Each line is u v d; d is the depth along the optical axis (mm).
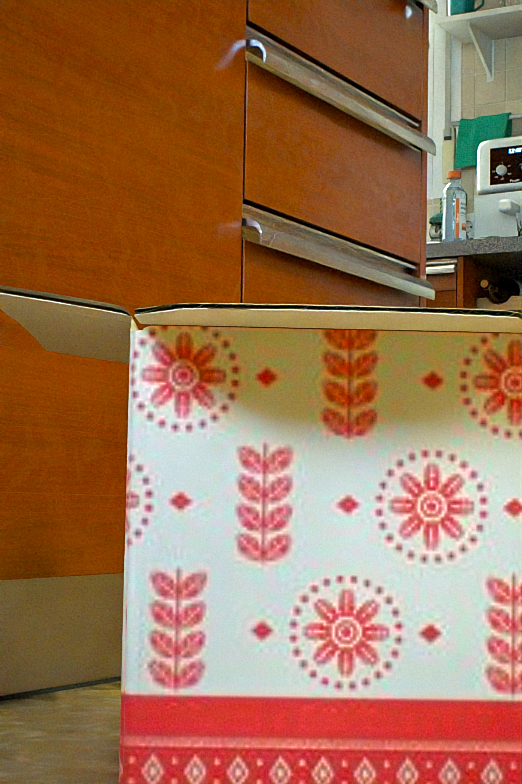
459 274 3839
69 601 1250
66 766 893
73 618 1254
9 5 1119
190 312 630
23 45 1132
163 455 698
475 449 702
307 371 703
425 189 1812
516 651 696
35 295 707
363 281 1652
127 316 713
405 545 698
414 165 1784
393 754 690
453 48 4547
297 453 700
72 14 1188
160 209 1294
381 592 696
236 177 1411
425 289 1755
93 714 1108
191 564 694
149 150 1281
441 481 701
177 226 1318
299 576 695
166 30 1309
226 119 1397
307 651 693
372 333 705
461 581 697
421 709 692
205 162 1362
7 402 1107
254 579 694
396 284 1682
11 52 1119
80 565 1182
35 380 1137
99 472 1207
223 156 1391
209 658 691
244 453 699
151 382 701
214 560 695
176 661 691
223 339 703
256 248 1442
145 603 693
